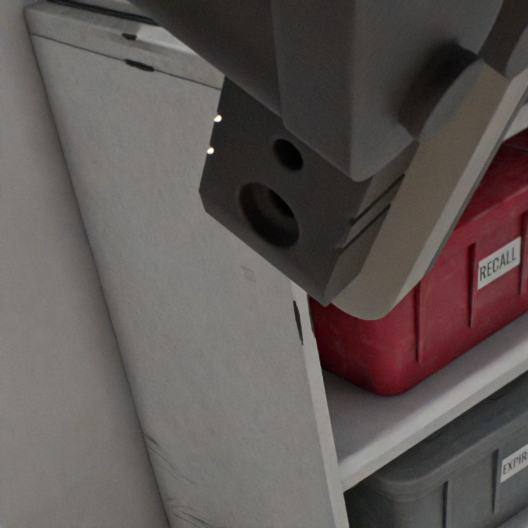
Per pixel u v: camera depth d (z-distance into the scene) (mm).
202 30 64
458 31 62
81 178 1481
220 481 1583
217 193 107
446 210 101
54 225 1521
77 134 1432
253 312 1298
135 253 1461
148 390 1631
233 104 97
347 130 59
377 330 1403
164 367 1553
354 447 1416
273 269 1222
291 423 1349
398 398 1473
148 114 1275
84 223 1538
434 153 96
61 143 1479
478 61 62
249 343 1338
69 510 1702
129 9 1271
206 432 1545
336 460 1342
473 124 91
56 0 1371
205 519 1688
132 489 1753
